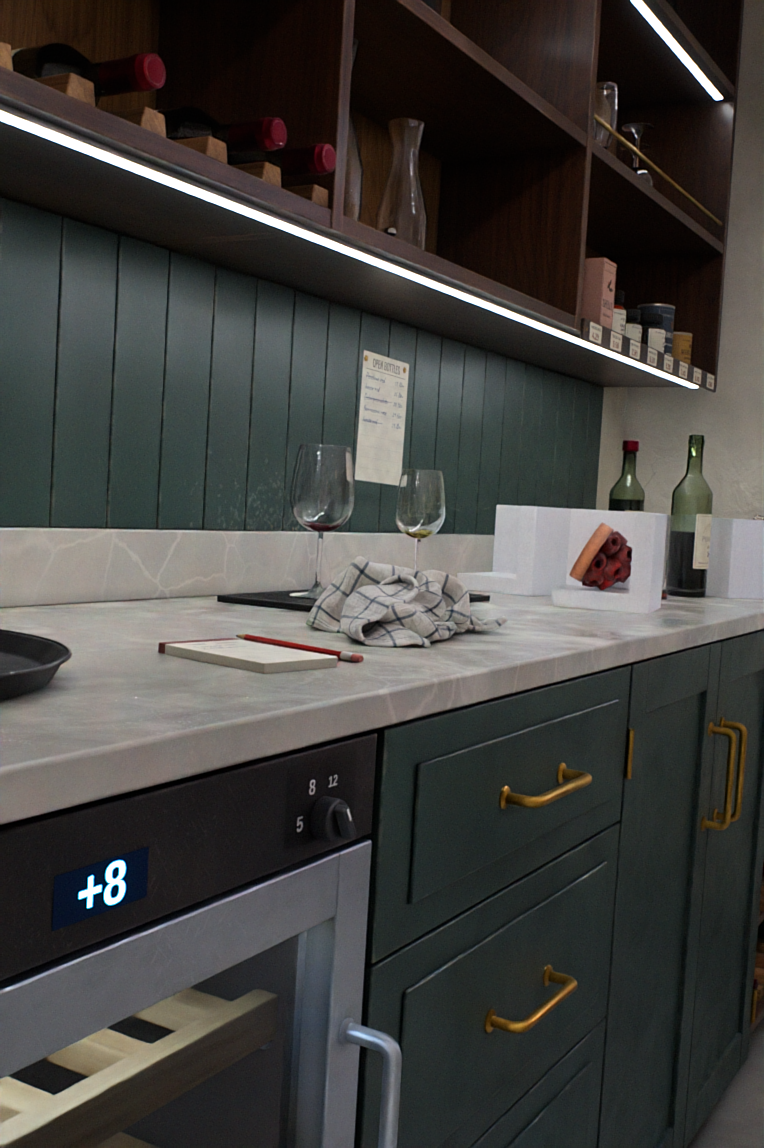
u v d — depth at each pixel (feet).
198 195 4.047
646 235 8.605
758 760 6.888
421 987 3.354
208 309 5.344
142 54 3.490
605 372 8.616
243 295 5.550
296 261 5.217
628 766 4.759
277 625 4.409
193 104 4.859
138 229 4.753
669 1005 5.697
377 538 6.717
